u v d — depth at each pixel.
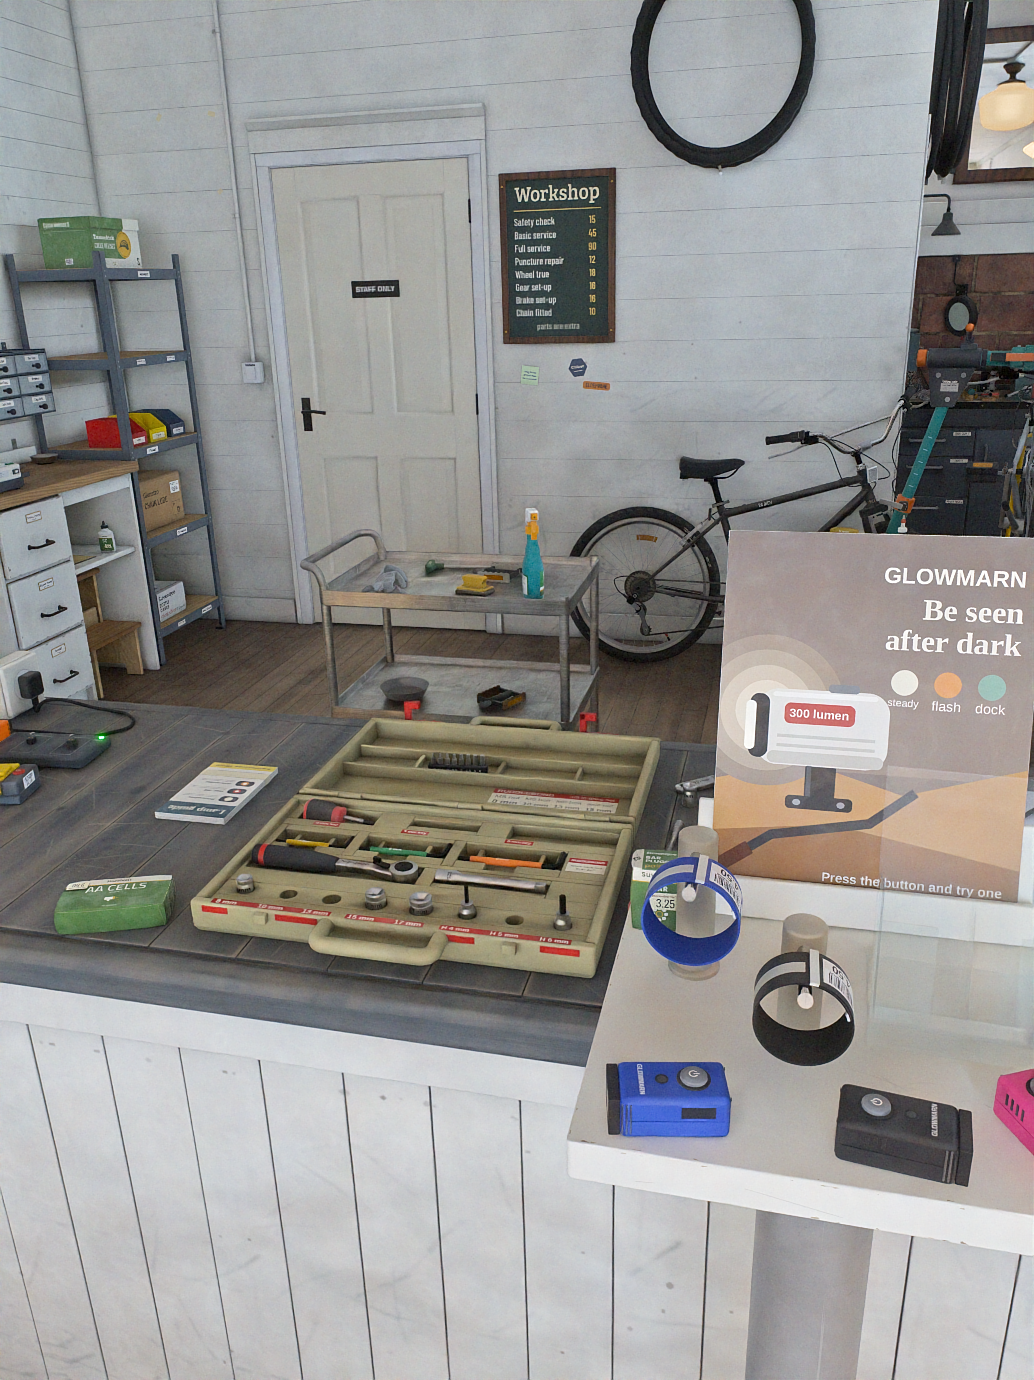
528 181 4.316
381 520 4.994
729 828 0.760
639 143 4.181
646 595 4.487
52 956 1.119
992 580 0.708
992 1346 1.041
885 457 4.365
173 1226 1.272
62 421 4.637
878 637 0.727
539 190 4.318
